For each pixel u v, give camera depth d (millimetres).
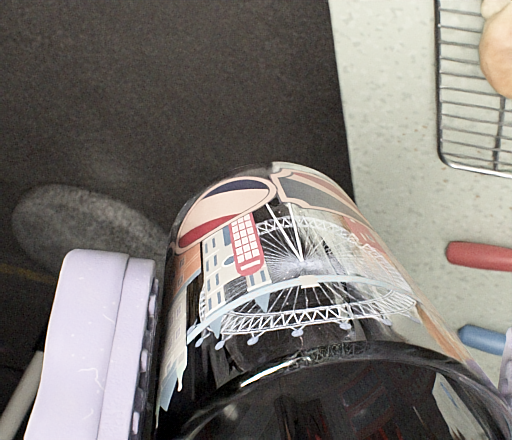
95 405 112
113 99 2111
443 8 573
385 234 774
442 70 613
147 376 130
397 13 588
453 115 616
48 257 2645
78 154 2332
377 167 711
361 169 719
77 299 122
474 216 718
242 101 1969
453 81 617
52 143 2333
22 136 2353
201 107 2029
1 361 3647
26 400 2371
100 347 117
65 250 2558
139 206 2427
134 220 2421
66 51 2033
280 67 1851
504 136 641
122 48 1964
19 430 4262
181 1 1800
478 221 721
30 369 2408
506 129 635
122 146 2242
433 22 584
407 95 641
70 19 1947
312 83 1856
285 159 2073
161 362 138
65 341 118
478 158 640
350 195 2096
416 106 647
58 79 2121
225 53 1872
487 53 508
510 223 710
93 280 124
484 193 693
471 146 632
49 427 110
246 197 156
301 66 1829
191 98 2017
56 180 2463
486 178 680
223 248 145
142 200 2400
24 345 3439
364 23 604
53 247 2578
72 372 115
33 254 2683
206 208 160
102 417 112
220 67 1909
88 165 2356
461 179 690
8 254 2898
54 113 2229
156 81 2011
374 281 132
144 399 126
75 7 1913
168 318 144
